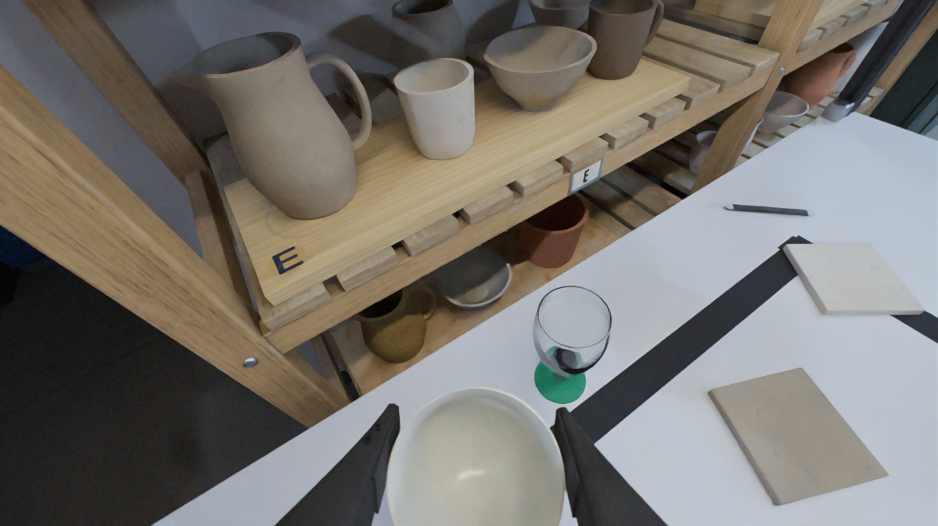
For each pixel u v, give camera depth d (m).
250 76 0.279
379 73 0.646
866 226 0.496
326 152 0.344
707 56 0.593
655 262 0.486
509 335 0.435
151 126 0.480
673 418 0.364
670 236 0.512
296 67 0.302
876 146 0.597
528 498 0.165
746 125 0.683
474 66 0.637
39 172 0.191
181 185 0.582
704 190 0.564
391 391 0.404
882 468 0.317
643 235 0.517
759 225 0.512
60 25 0.388
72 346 1.365
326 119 0.341
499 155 0.438
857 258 0.453
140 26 0.452
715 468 0.335
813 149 0.605
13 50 0.410
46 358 1.340
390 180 0.424
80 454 1.114
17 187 0.190
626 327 0.430
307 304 0.352
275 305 0.345
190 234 0.635
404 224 0.377
